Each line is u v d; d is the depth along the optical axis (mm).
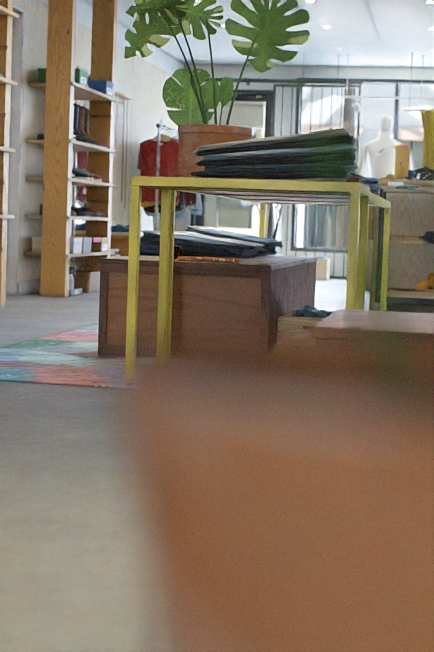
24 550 2152
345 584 223
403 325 2782
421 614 218
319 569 225
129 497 2597
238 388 344
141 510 277
